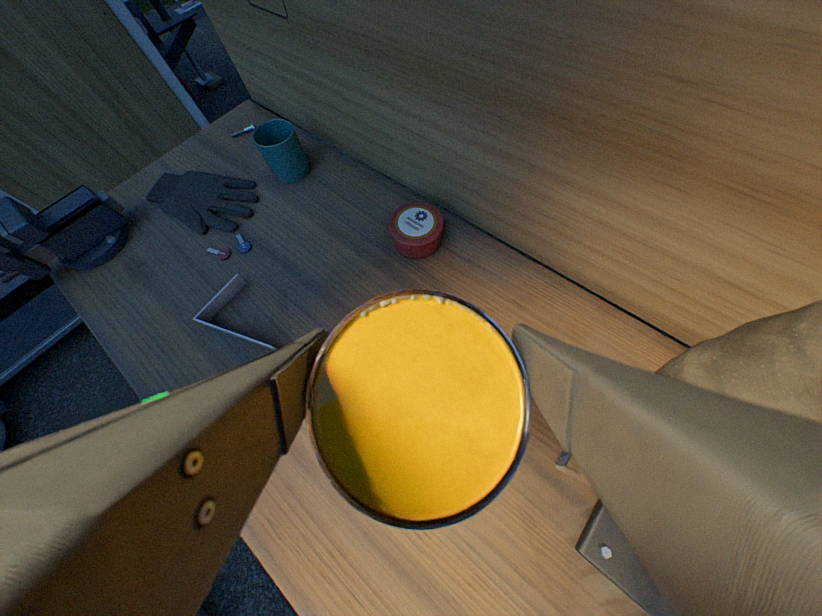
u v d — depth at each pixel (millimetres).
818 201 245
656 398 50
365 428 85
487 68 337
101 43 1074
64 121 1158
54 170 1241
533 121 348
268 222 604
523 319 480
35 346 1362
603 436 56
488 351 94
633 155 307
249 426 58
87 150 1256
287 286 537
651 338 453
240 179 644
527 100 335
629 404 51
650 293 419
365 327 94
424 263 537
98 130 1232
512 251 536
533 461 395
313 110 634
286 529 382
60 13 980
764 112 228
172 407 52
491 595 342
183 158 707
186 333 510
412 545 366
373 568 359
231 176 669
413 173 570
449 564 356
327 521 383
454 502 81
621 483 52
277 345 490
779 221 270
